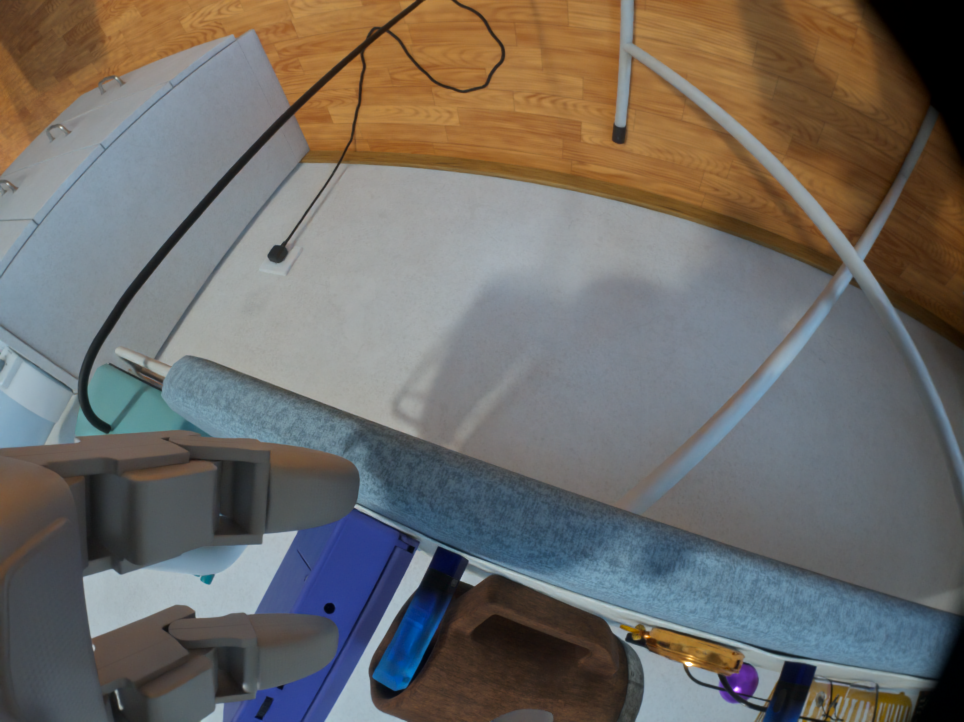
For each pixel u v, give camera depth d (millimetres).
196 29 846
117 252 770
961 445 330
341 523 189
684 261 715
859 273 257
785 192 573
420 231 915
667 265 722
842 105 342
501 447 667
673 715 413
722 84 487
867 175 398
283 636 119
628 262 748
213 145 879
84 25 873
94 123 756
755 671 249
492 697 216
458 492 140
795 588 91
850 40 237
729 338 626
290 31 796
